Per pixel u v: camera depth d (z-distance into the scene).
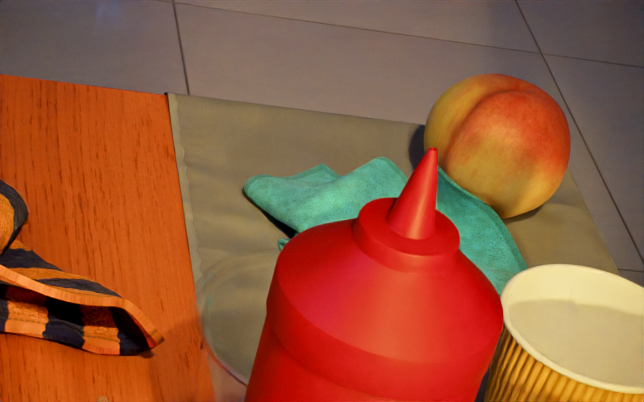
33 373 0.857
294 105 2.692
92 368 0.870
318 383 0.622
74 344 0.876
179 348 0.897
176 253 0.964
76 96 1.074
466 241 1.025
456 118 1.029
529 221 1.068
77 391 0.853
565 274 0.855
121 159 1.028
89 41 2.714
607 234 2.586
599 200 2.661
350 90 2.768
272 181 1.019
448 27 3.023
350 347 0.609
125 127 1.057
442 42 2.972
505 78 1.050
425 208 0.618
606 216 2.627
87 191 0.993
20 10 2.746
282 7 2.948
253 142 1.073
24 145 1.017
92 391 0.856
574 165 2.731
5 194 0.921
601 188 2.691
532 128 1.016
